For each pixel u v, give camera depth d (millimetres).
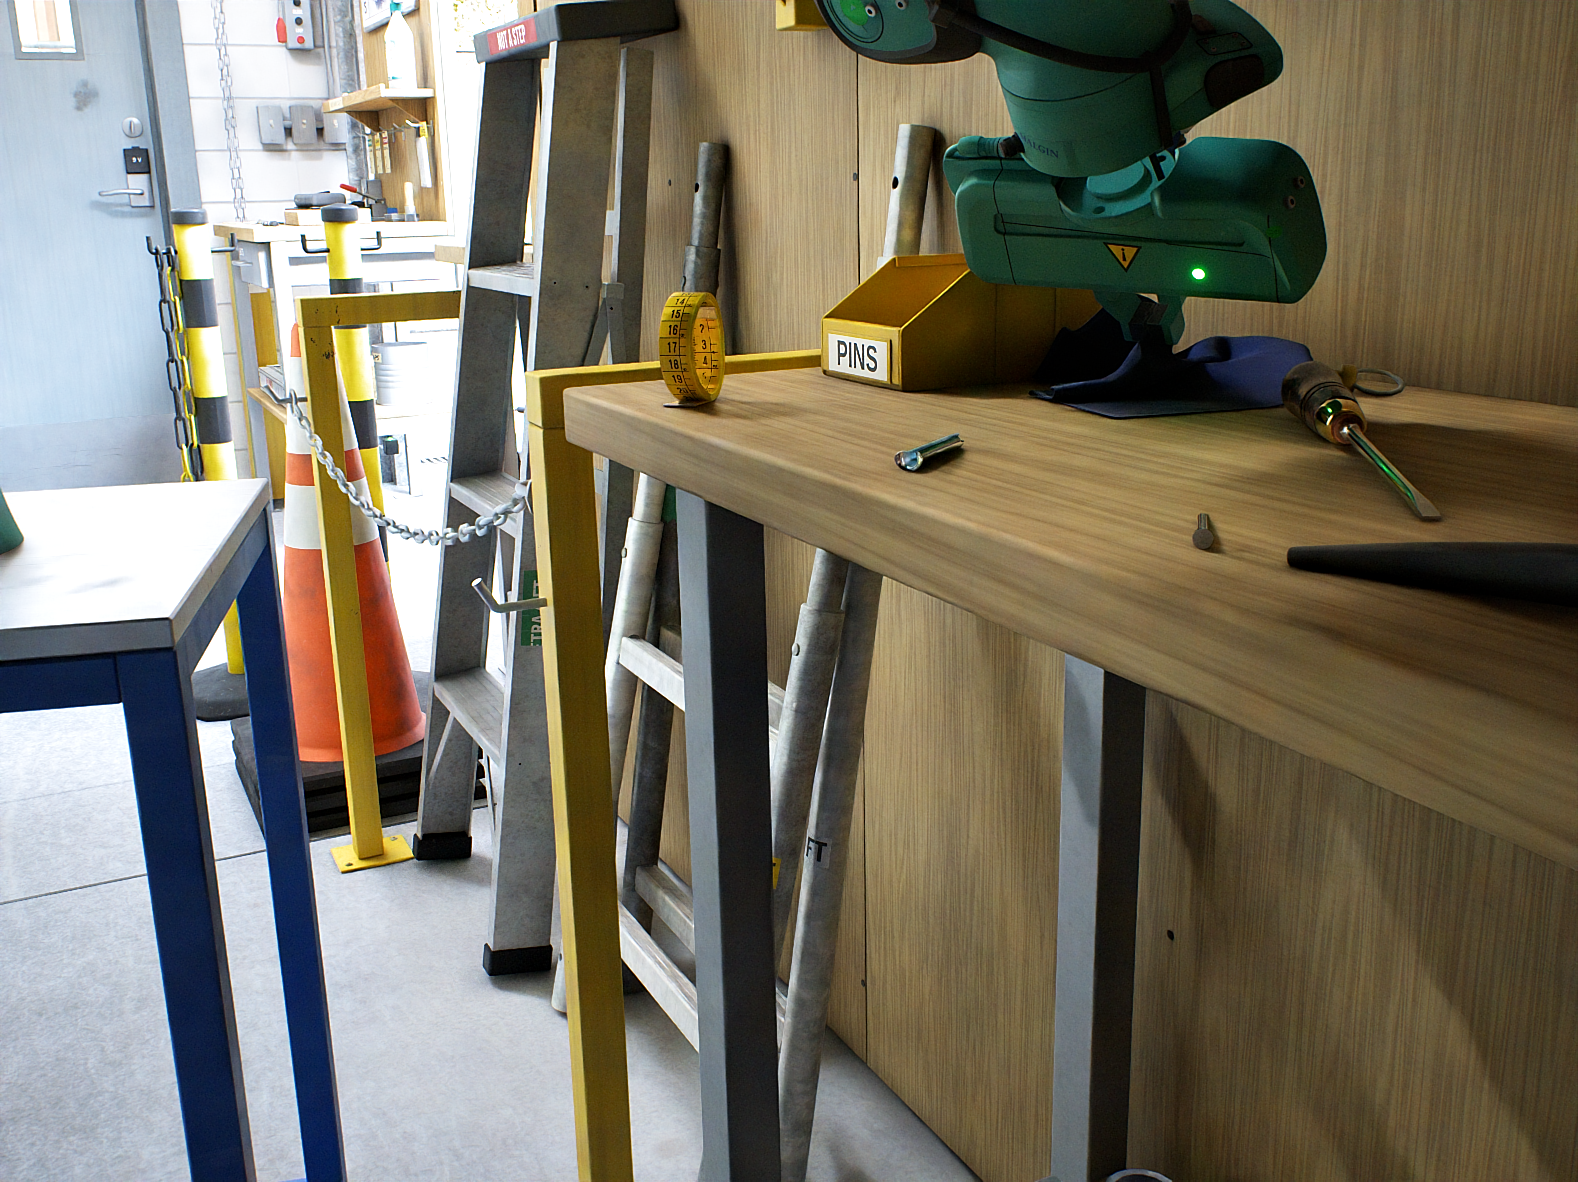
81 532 919
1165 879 1177
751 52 1621
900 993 1607
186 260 2793
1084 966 1166
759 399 904
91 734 2851
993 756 1378
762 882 999
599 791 1227
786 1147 1491
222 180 4831
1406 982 970
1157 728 1161
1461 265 860
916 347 917
